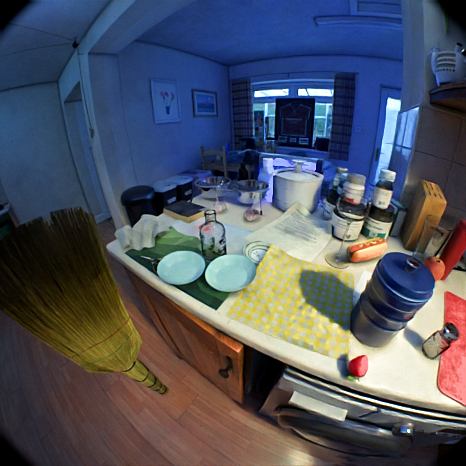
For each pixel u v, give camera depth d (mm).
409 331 255
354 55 1656
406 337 247
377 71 1614
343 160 2551
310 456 509
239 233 596
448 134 330
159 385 748
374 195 478
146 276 445
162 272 426
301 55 2029
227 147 2876
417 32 250
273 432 647
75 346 381
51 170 1980
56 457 343
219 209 715
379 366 219
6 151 1319
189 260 476
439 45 207
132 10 653
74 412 613
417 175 454
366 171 2421
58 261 319
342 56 1751
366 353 244
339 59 1799
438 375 164
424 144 397
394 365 212
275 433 641
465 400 105
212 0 869
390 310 206
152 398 797
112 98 1417
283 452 550
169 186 2007
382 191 448
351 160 2479
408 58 380
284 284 405
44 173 1898
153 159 2162
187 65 2021
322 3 798
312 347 273
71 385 752
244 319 334
